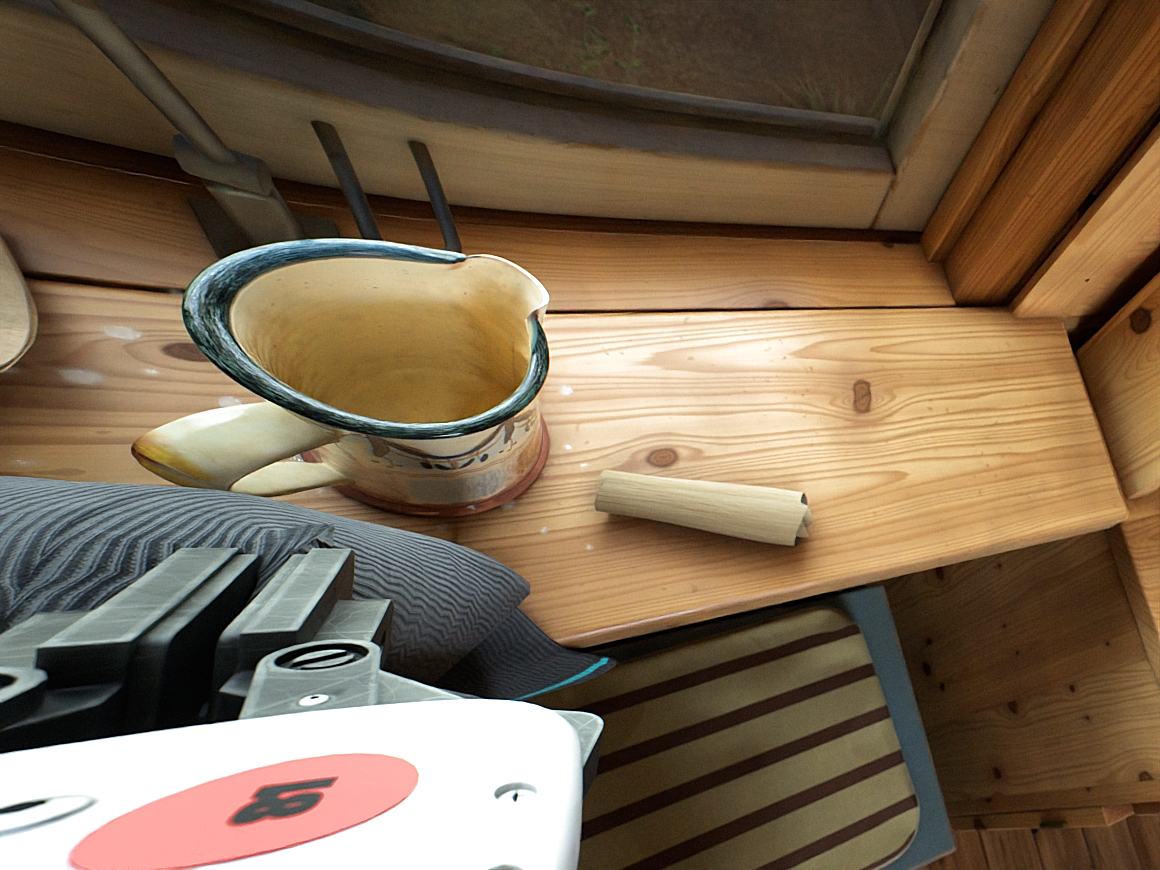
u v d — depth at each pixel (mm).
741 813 765
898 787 846
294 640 170
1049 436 561
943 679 988
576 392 419
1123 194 472
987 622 872
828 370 493
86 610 182
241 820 121
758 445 457
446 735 142
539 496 396
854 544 466
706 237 482
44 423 345
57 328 355
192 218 380
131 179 378
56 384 349
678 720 768
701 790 757
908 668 1072
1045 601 769
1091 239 509
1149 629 629
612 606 396
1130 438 629
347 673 163
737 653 816
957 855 1342
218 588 180
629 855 714
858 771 828
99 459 345
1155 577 635
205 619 176
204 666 180
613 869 705
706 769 764
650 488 401
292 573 186
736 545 433
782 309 494
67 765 132
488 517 383
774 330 484
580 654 400
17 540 201
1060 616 752
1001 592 836
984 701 908
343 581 195
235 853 117
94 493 212
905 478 495
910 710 921
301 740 137
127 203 375
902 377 517
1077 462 566
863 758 834
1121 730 703
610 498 394
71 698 161
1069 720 769
